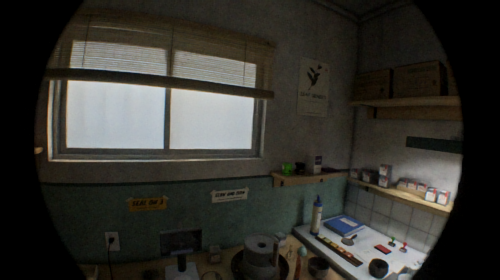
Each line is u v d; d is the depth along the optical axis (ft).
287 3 4.029
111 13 2.618
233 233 3.990
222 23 3.488
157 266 3.169
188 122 3.661
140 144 3.445
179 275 2.938
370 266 2.940
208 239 3.766
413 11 3.535
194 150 3.718
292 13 4.105
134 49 2.864
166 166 3.321
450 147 2.239
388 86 3.713
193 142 3.735
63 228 2.634
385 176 3.914
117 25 2.710
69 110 2.886
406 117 3.903
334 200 5.212
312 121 4.604
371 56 4.727
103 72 2.619
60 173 2.608
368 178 4.300
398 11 3.909
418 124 3.700
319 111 4.657
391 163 4.249
